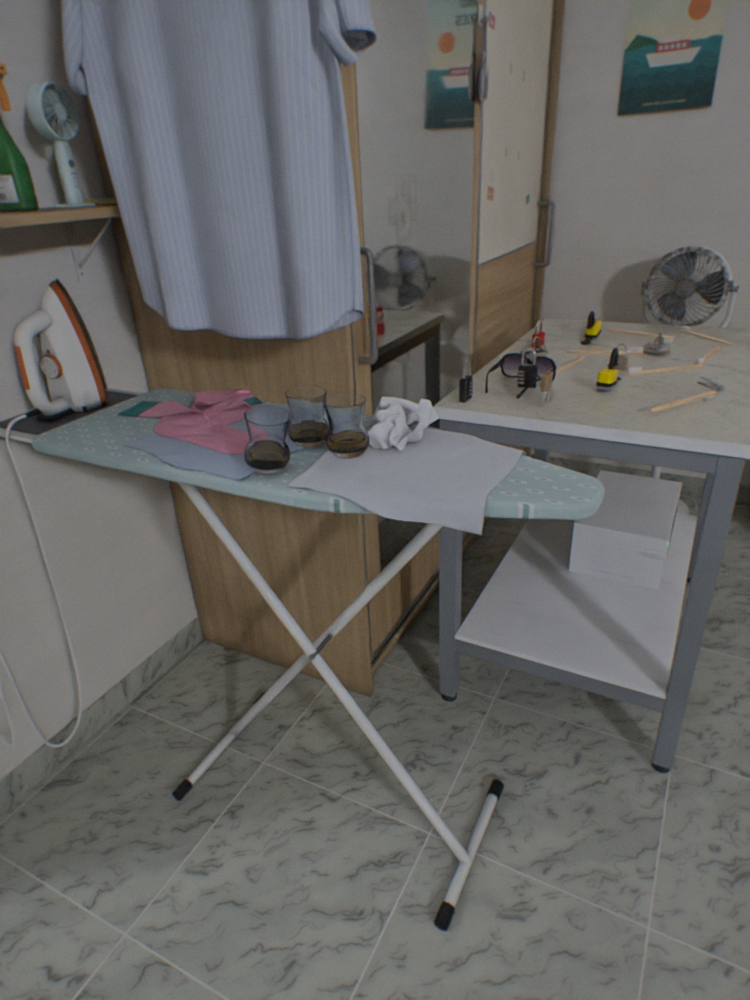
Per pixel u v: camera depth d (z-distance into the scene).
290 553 1.670
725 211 2.264
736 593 2.120
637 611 1.684
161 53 1.019
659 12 2.117
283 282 1.103
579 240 2.514
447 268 1.734
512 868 1.329
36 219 1.112
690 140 2.223
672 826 1.397
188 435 1.138
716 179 2.237
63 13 1.026
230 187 1.048
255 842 1.404
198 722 1.719
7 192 1.161
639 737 1.613
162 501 1.773
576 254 2.541
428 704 1.740
